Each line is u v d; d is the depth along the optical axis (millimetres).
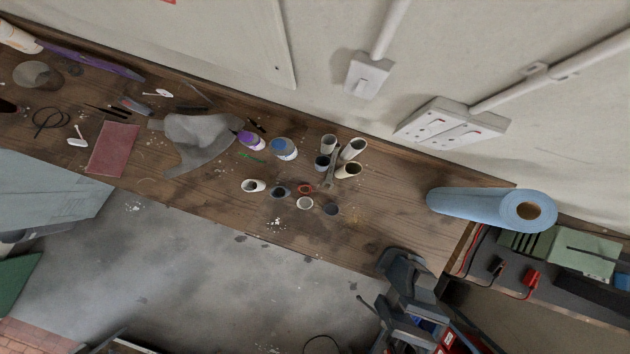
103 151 503
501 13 128
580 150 241
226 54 270
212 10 193
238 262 1355
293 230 490
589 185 324
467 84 198
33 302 1333
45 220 1104
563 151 255
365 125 398
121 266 1353
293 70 285
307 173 501
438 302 1202
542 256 410
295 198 496
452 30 150
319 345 1312
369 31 176
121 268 1352
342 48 208
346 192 497
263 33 201
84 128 510
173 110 514
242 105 515
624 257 521
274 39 205
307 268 1352
